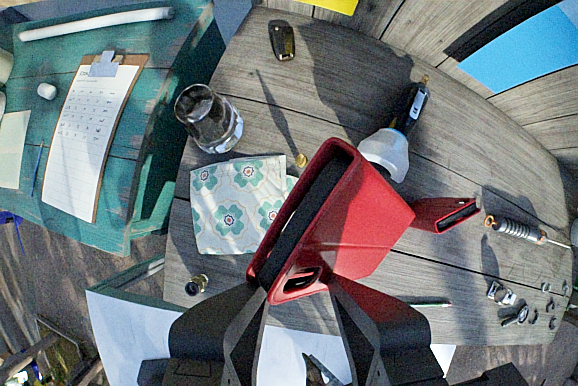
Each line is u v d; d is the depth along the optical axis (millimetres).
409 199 415
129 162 257
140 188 308
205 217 315
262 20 269
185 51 254
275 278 97
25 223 509
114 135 233
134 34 183
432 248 448
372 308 88
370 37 330
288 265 90
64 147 181
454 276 478
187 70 305
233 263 350
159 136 316
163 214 420
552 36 168
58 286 728
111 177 248
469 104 411
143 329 376
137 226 326
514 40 211
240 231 336
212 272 341
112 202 258
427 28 276
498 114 436
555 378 2607
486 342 559
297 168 350
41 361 631
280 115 324
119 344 356
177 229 310
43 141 147
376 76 351
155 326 385
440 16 241
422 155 405
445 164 422
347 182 84
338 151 92
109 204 256
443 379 68
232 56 274
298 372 504
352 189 91
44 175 167
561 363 2547
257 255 96
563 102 307
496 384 67
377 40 334
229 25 828
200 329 59
